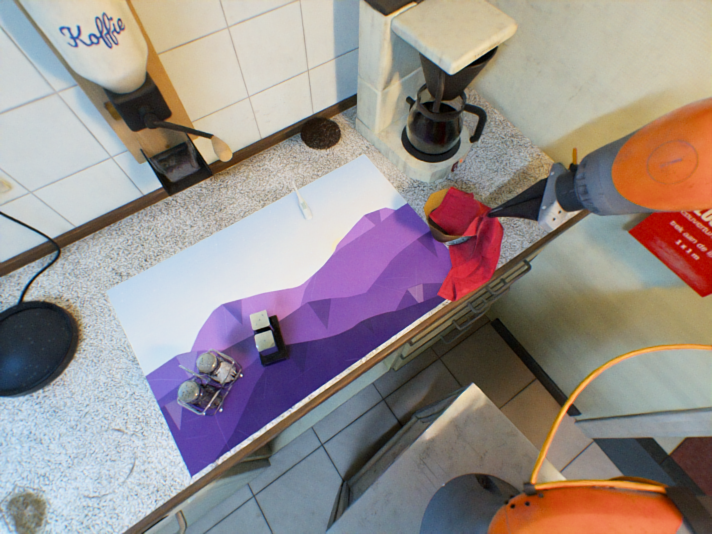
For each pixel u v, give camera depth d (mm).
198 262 825
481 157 962
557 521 386
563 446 1517
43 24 455
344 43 865
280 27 747
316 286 808
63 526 628
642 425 1218
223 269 820
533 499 420
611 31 726
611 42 736
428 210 816
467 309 1238
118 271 814
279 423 697
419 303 796
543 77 889
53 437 681
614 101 786
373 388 1593
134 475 659
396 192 911
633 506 382
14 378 706
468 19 677
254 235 856
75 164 721
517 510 417
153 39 636
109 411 700
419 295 804
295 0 724
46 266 810
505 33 671
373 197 904
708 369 932
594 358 1261
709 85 648
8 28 526
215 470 664
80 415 697
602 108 814
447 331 1457
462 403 823
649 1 657
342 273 821
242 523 1391
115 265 820
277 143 963
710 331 876
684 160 432
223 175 923
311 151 959
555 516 390
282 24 745
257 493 1433
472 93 1054
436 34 659
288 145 966
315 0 747
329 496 1430
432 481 761
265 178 922
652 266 910
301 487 1441
